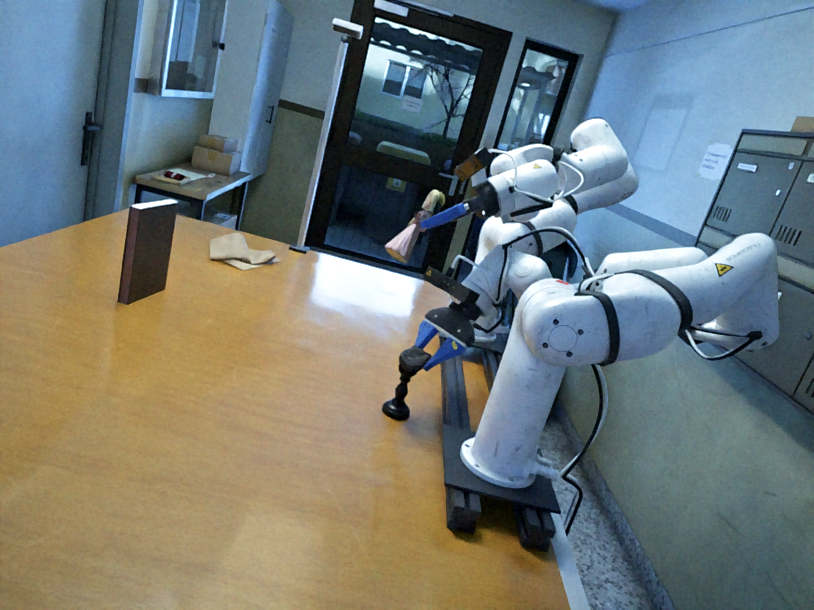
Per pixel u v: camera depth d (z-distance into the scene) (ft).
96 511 2.338
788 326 5.562
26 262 4.386
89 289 4.242
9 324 3.492
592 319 2.539
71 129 7.391
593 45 14.433
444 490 3.106
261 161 13.953
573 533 8.200
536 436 3.016
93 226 5.563
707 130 8.803
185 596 2.086
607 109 13.149
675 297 2.606
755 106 7.777
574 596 2.634
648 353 2.582
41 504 2.297
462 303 3.688
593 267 11.754
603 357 2.597
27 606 1.895
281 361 3.994
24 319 3.594
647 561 7.630
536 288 2.859
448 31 14.261
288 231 15.556
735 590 6.082
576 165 4.097
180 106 9.923
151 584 2.094
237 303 4.744
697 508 6.965
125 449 2.730
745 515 6.199
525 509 2.917
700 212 8.448
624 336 2.541
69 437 2.704
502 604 2.458
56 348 3.384
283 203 15.327
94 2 7.196
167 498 2.510
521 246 4.529
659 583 7.280
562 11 14.174
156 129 9.144
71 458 2.579
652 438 8.244
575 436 10.599
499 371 3.021
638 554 7.841
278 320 4.644
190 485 2.622
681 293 2.623
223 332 4.173
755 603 5.790
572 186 4.194
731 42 8.745
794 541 5.521
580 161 4.126
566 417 11.195
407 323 5.388
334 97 6.198
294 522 2.580
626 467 8.726
